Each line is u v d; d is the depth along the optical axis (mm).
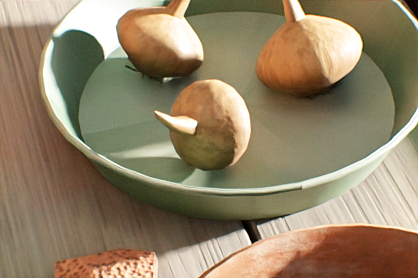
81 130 507
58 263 442
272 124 507
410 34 516
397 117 504
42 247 457
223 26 563
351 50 495
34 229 465
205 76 534
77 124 507
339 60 491
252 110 514
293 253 421
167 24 510
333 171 483
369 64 537
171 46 507
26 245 458
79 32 533
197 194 439
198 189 439
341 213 467
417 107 472
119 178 463
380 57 534
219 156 469
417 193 474
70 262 440
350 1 548
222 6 571
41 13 578
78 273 435
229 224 464
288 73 492
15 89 533
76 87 523
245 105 517
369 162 449
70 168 491
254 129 505
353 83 527
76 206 474
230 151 468
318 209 469
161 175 484
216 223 464
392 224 461
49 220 468
